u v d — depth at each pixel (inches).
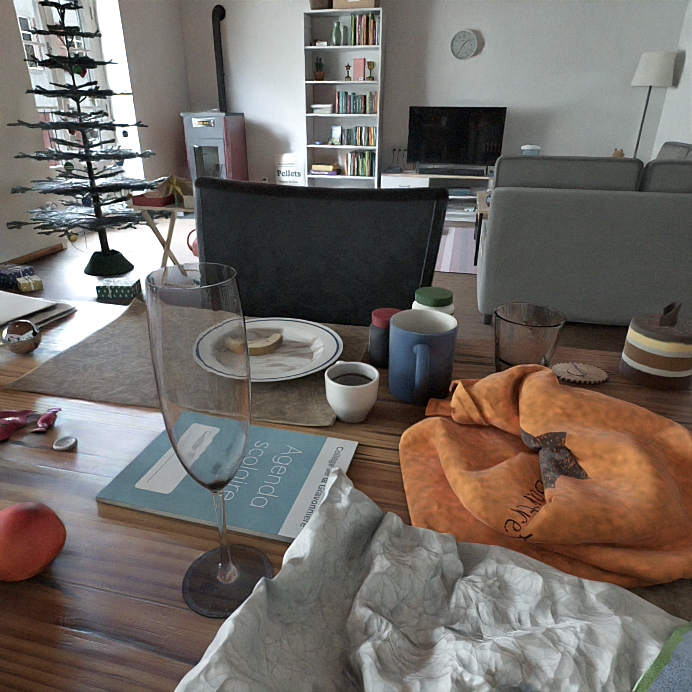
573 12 190.92
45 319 33.41
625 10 187.26
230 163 216.65
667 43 188.40
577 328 110.51
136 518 17.75
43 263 153.67
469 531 16.92
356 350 29.96
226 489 18.79
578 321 106.65
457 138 209.07
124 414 23.72
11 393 25.38
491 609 12.59
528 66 200.97
